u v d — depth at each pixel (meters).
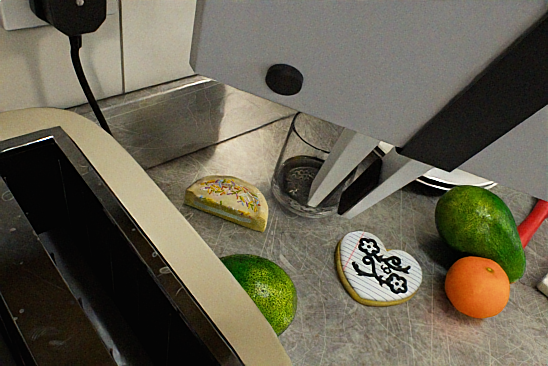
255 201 0.489
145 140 0.488
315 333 0.418
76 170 0.246
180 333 0.212
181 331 0.210
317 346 0.410
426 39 0.061
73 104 0.416
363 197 0.158
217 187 0.496
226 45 0.072
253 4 0.063
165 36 0.434
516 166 0.081
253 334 0.201
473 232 0.464
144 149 0.496
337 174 0.147
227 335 0.198
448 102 0.071
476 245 0.467
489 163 0.082
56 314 0.189
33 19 0.333
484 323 0.461
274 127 0.618
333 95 0.076
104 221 0.241
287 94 0.076
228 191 0.494
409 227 0.535
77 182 0.254
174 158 0.538
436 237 0.532
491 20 0.056
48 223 0.301
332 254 0.486
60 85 0.396
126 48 0.414
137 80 0.446
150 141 0.494
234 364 0.189
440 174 0.569
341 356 0.407
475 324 0.458
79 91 0.412
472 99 0.068
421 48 0.063
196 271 0.217
